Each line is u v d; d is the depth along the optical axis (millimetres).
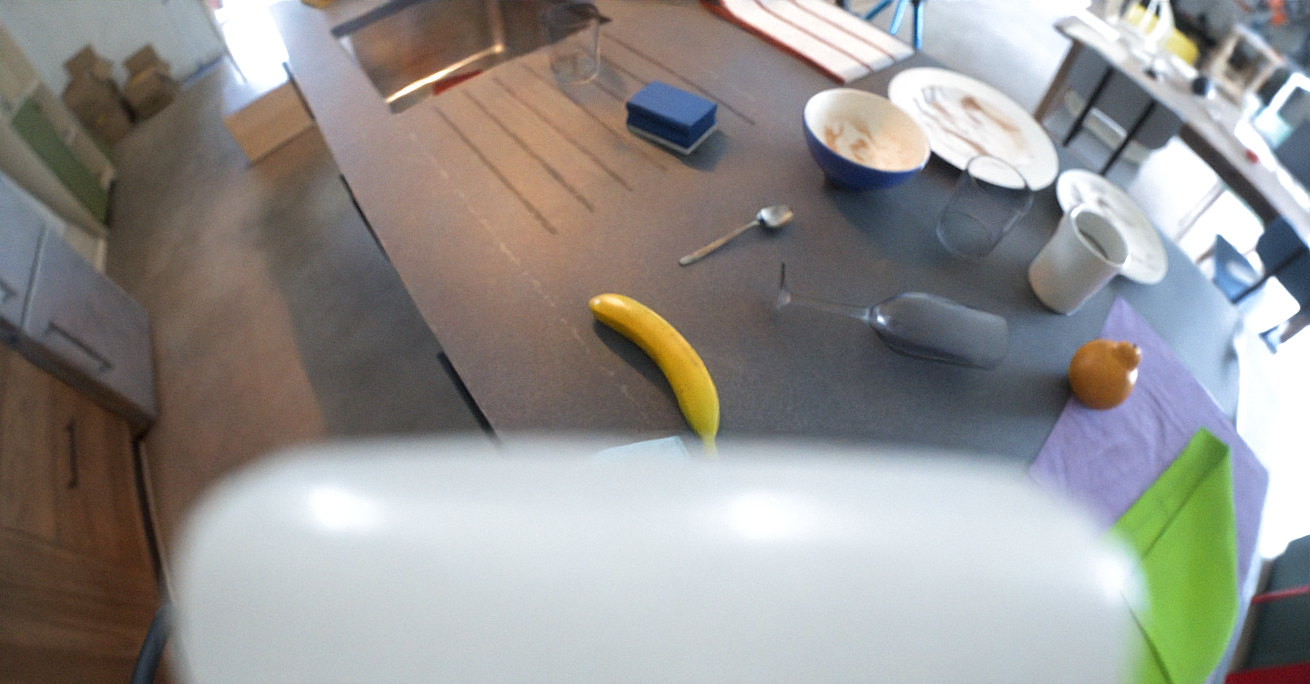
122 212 1998
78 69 2079
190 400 1412
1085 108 1190
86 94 2056
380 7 873
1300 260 724
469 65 1094
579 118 610
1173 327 442
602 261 492
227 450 1323
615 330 452
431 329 457
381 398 1415
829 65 668
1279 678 393
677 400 418
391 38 943
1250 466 341
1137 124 1052
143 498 1185
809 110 523
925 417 403
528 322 459
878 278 477
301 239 1762
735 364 433
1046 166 545
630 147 578
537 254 498
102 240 1854
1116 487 354
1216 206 1904
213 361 1490
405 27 946
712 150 573
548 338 450
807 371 428
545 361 438
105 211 1899
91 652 620
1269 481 328
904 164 521
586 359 439
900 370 426
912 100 608
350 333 1533
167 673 808
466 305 470
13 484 628
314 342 1519
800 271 482
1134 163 1315
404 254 505
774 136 587
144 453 1305
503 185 551
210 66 2777
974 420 399
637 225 514
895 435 396
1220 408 382
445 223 525
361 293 1613
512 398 421
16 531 580
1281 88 2859
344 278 1650
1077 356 388
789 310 460
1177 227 1782
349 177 576
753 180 546
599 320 458
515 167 566
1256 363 409
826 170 510
